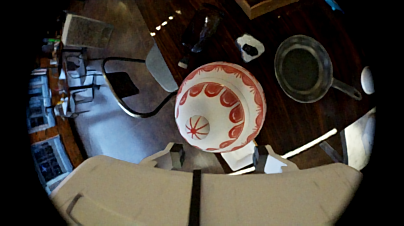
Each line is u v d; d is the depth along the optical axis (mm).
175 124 1609
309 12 247
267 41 332
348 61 230
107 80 532
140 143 1941
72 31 1056
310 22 258
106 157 76
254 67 367
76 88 1783
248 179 59
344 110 271
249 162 389
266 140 401
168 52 455
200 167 1626
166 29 436
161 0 412
